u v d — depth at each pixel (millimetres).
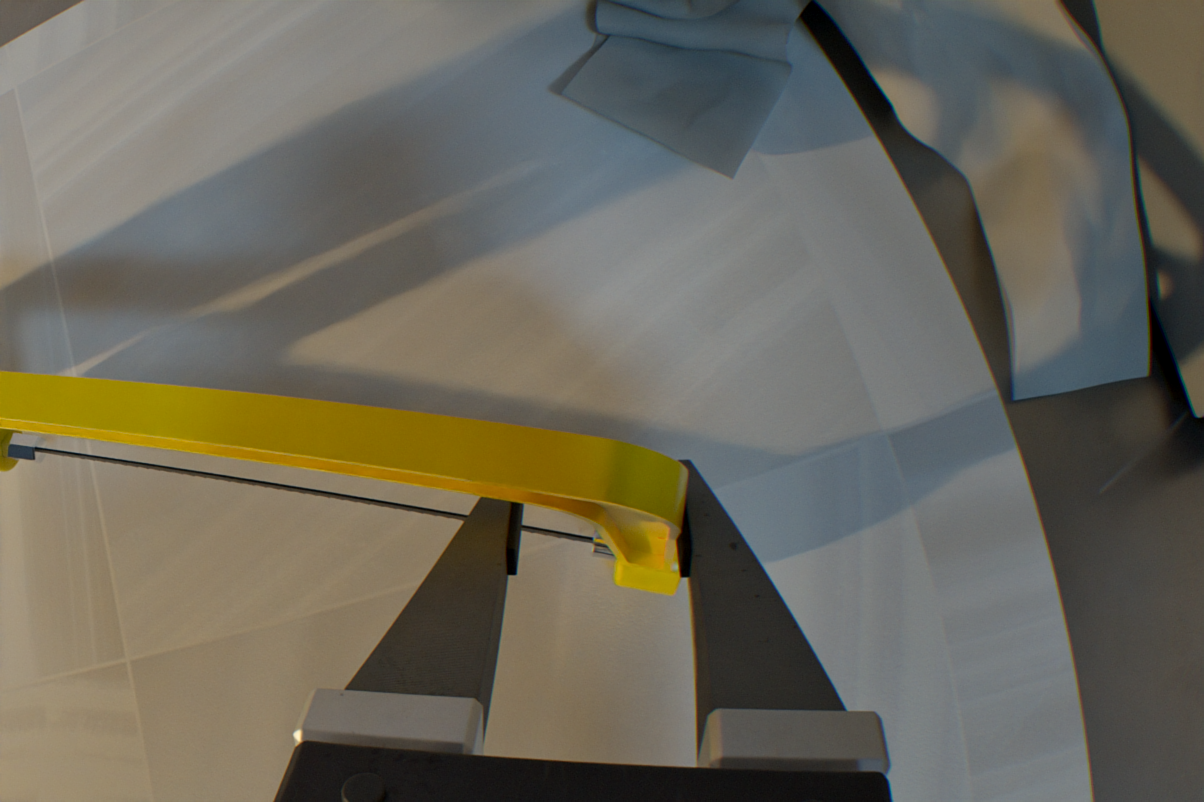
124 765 286
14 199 350
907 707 157
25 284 340
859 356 175
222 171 299
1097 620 122
